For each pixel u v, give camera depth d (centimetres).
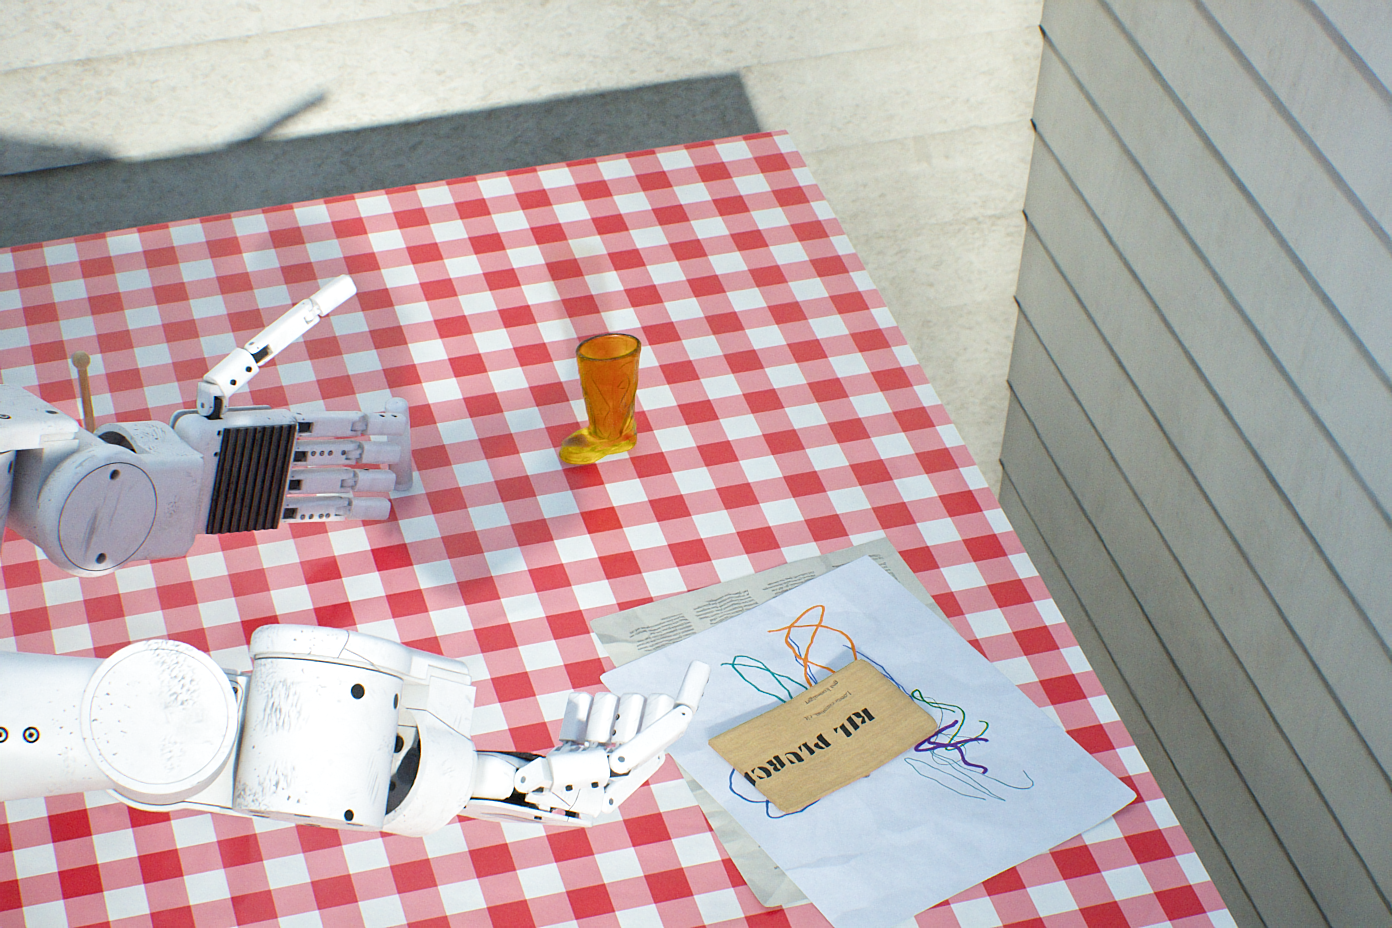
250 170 262.7
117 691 152.2
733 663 199.8
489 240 235.6
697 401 220.9
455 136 266.5
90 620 202.1
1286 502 244.1
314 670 154.0
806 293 231.1
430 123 265.2
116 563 188.8
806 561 207.7
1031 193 286.5
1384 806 235.4
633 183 241.8
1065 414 289.0
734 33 267.6
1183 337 256.6
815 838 188.0
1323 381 232.1
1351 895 243.9
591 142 270.6
